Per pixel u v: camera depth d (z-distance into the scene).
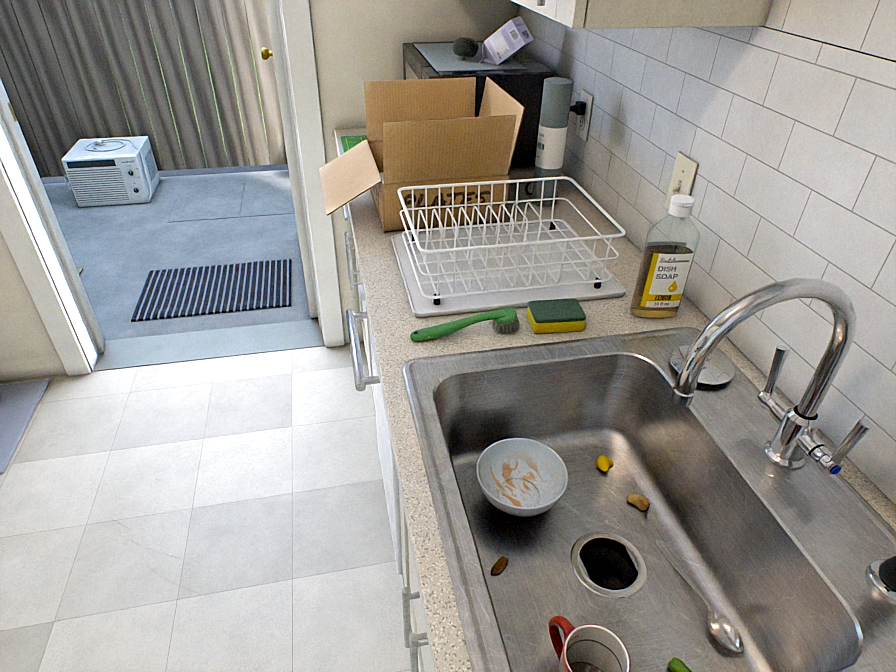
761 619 0.793
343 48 1.890
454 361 1.001
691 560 0.911
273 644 1.515
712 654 0.801
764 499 0.777
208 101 3.845
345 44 1.884
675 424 0.959
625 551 0.937
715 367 0.978
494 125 1.270
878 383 0.778
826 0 0.793
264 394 2.282
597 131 1.480
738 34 0.961
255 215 3.571
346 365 2.433
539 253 1.269
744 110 0.966
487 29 1.946
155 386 2.309
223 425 2.143
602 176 1.479
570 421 1.095
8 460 1.986
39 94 3.627
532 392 1.037
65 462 1.991
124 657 1.483
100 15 3.462
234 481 1.938
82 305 2.329
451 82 1.517
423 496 0.774
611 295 1.170
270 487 1.920
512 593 0.867
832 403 0.856
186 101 3.818
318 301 2.409
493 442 1.080
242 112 3.926
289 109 2.155
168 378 2.348
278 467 1.989
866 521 0.751
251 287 2.900
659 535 0.952
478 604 0.653
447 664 0.604
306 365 2.428
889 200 0.735
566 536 0.949
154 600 1.604
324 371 2.399
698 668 0.786
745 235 0.996
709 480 0.882
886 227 0.743
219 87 3.811
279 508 1.854
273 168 4.594
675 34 1.124
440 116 1.557
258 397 2.267
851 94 0.771
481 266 1.256
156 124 3.860
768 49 0.902
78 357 2.309
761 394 0.855
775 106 0.900
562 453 1.091
